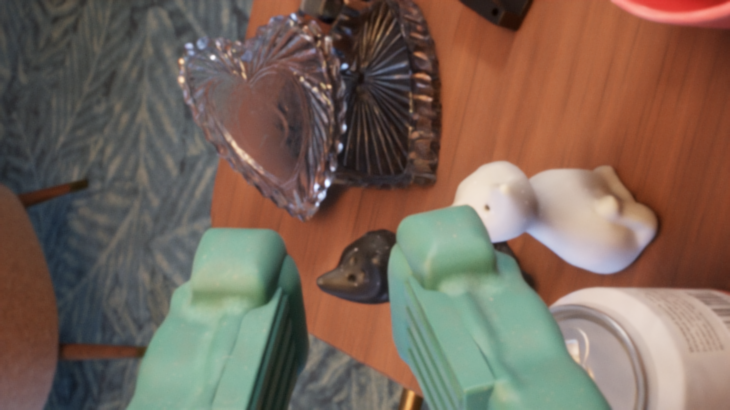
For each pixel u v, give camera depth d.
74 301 2.559
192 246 2.226
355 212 0.605
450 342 0.166
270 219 0.658
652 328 0.346
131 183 2.409
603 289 0.364
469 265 0.176
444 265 0.175
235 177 0.686
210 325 0.175
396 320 0.189
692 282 0.454
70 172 2.609
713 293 0.408
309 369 1.943
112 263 2.446
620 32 0.487
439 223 0.179
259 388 0.163
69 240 2.593
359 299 0.456
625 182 0.480
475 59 0.548
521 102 0.525
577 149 0.500
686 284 0.456
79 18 2.623
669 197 0.464
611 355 0.346
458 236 0.177
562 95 0.508
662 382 0.339
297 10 0.644
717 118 0.450
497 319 0.171
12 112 2.851
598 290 0.365
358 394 1.848
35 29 2.785
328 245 0.619
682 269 0.458
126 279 2.400
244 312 0.175
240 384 0.162
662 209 0.466
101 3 2.551
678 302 0.373
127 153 2.429
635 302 0.355
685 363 0.345
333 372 1.897
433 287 0.176
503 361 0.164
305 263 0.633
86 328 2.512
